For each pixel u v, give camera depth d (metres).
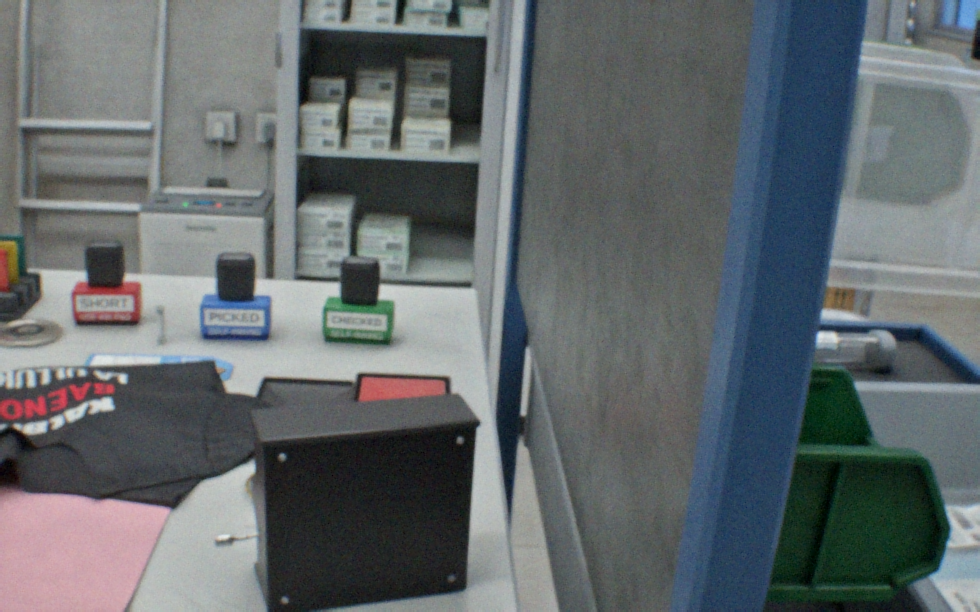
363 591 0.546
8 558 0.555
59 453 0.657
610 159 0.548
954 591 0.617
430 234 3.061
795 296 0.287
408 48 3.012
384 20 2.485
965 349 3.704
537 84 0.916
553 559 0.853
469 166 3.132
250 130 3.136
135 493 0.629
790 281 0.285
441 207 3.168
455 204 3.167
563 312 0.697
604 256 0.554
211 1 3.006
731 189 0.331
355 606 0.548
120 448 0.670
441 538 0.552
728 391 0.297
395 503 0.535
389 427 0.520
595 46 0.610
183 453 0.678
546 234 0.807
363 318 0.897
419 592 0.558
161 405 0.712
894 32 3.109
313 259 2.664
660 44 0.439
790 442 0.301
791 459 0.304
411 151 2.598
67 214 3.022
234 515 0.626
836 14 0.262
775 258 0.283
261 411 0.527
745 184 0.287
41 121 2.912
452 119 3.084
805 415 0.527
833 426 0.530
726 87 0.340
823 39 0.264
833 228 0.283
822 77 0.267
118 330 0.899
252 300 0.895
